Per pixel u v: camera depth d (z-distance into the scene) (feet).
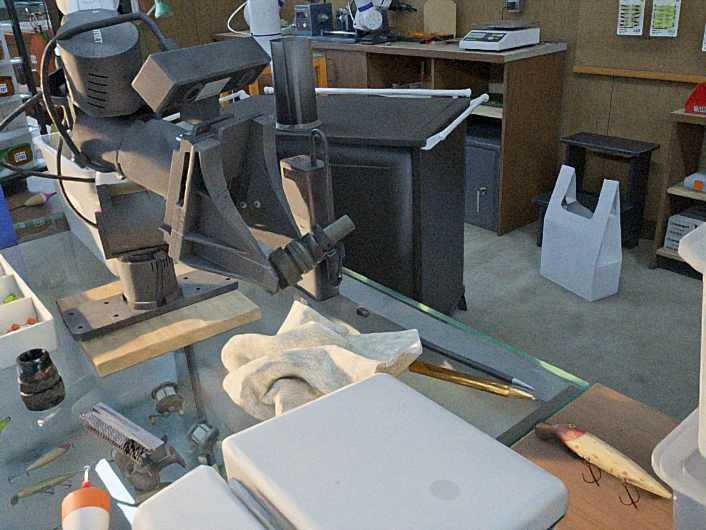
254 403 1.900
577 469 1.656
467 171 10.973
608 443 1.737
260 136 1.666
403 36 11.844
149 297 2.403
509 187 10.493
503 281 9.234
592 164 10.643
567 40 10.289
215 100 1.595
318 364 1.915
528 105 10.160
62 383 2.058
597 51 9.869
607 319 8.111
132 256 2.358
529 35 9.953
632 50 9.444
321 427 1.185
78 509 1.498
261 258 1.576
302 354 1.921
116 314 2.389
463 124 7.374
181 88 1.382
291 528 0.997
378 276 6.657
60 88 1.747
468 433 1.175
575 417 1.843
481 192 10.740
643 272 9.240
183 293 2.517
